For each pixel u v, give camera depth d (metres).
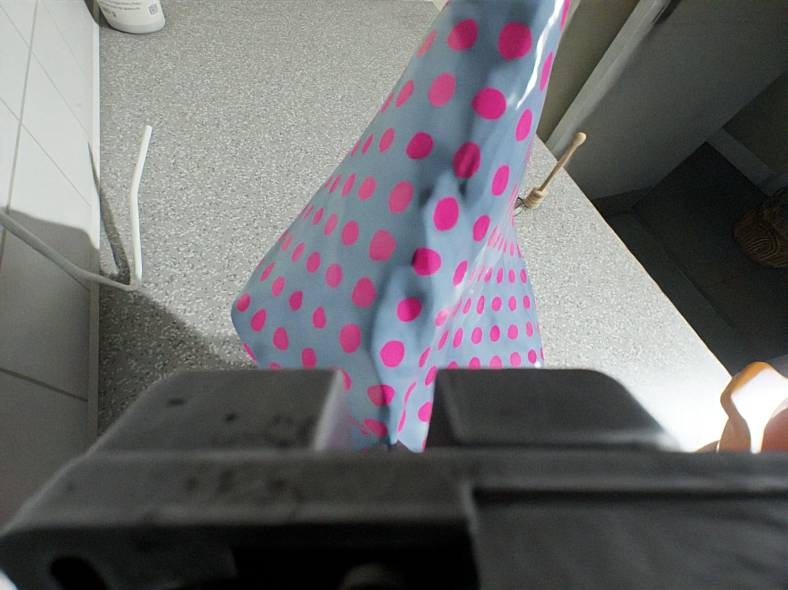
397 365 0.115
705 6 0.897
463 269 0.117
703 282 1.802
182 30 0.536
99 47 0.481
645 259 1.811
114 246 0.339
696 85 1.182
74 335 0.269
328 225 0.132
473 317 0.173
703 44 1.018
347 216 0.122
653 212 2.024
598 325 0.397
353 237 0.117
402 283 0.108
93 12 0.507
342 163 0.152
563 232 0.465
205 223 0.371
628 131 1.264
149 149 0.407
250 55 0.536
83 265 0.306
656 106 1.196
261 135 0.453
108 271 0.325
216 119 0.453
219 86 0.486
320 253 0.130
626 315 0.412
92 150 0.384
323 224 0.136
